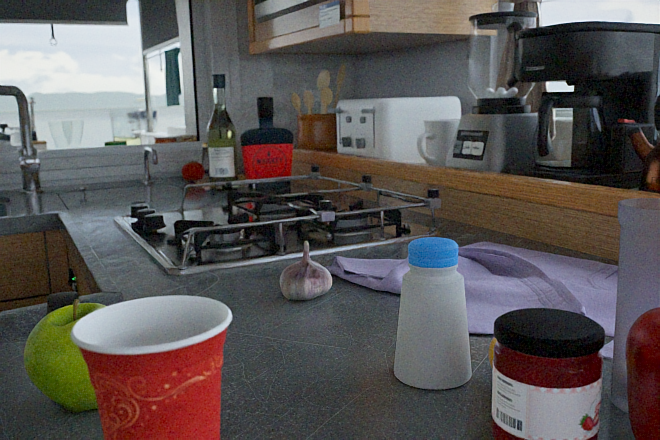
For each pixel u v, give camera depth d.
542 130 1.018
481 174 1.063
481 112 1.231
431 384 0.483
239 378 0.514
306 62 2.133
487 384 0.491
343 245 0.938
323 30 1.492
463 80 1.708
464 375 0.491
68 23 5.365
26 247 1.259
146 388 0.300
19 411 0.466
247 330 0.623
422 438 0.416
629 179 1.045
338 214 0.927
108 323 0.349
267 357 0.555
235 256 0.895
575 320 0.396
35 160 1.603
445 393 0.478
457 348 0.485
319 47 1.798
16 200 1.556
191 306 0.364
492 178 1.036
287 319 0.651
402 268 0.741
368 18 1.383
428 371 0.483
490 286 0.689
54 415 0.459
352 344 0.580
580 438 0.375
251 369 0.531
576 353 0.363
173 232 1.076
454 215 1.148
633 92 1.063
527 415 0.377
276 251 0.919
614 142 1.027
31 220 1.244
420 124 1.572
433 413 0.448
